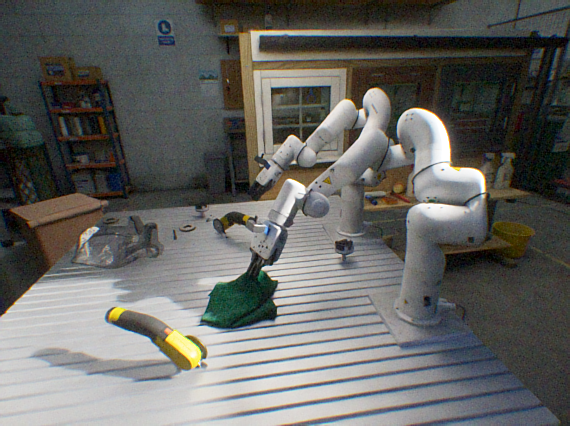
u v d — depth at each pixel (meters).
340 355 0.772
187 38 4.130
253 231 0.891
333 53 2.012
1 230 3.106
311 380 0.709
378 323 0.880
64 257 1.274
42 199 3.303
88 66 3.847
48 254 2.056
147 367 0.755
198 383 0.710
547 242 2.912
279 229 0.924
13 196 3.482
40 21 3.818
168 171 4.717
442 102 2.260
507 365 1.671
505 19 4.709
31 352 0.811
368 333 0.837
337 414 0.634
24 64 3.948
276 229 0.927
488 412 0.632
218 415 0.640
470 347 0.793
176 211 1.720
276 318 0.901
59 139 4.054
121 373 0.742
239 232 1.446
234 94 4.452
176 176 4.764
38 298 1.024
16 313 0.957
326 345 0.803
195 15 4.051
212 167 4.379
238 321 0.877
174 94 4.348
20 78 3.995
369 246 1.285
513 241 2.608
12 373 0.752
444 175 0.780
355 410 0.641
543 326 1.928
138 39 4.046
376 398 0.664
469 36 2.113
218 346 0.810
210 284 1.068
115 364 0.767
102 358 0.789
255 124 2.106
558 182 3.901
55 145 4.340
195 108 4.458
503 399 0.654
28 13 3.772
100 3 3.848
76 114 4.243
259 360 0.765
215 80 4.366
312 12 4.256
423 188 0.796
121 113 4.327
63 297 1.025
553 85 3.795
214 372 0.736
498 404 0.644
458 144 2.404
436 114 2.286
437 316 0.851
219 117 4.554
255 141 2.148
